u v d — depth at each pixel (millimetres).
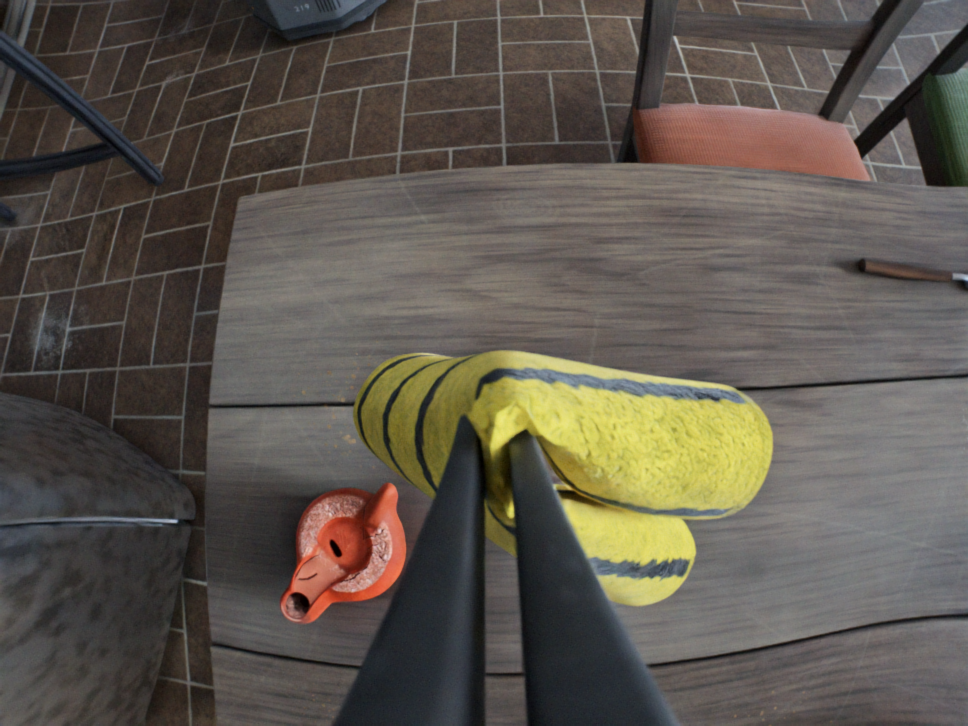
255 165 1323
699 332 349
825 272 353
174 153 1373
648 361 347
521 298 363
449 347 358
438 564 59
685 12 577
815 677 284
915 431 319
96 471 792
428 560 60
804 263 356
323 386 357
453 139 1288
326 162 1301
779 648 293
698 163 700
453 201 385
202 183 1328
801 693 282
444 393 127
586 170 384
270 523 337
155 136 1405
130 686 882
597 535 116
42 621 660
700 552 314
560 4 1407
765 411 333
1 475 580
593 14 1387
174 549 991
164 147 1386
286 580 327
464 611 52
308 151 1317
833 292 349
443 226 380
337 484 341
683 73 1309
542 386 97
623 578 148
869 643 285
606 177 382
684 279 359
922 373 329
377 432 186
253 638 317
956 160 692
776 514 316
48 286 1302
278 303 375
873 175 1201
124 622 840
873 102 1264
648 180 379
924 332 336
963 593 288
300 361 363
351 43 1419
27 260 1336
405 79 1356
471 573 59
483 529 79
